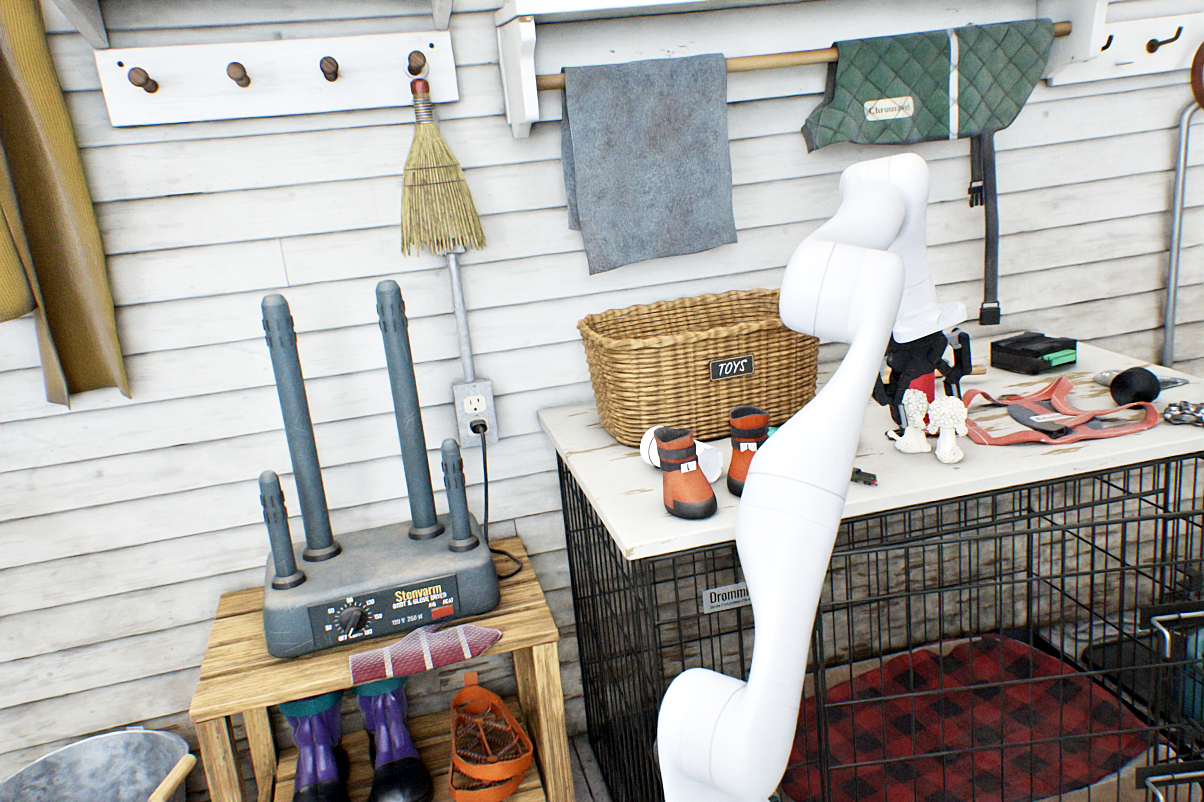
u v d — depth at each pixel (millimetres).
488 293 1700
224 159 1555
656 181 1594
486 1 1589
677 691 915
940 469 1347
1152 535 2183
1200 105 1899
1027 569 2081
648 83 1554
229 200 1571
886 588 2052
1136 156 1948
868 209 1105
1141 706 1903
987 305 1948
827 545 923
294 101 1535
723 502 1304
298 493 1549
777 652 887
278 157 1572
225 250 1588
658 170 1589
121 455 1626
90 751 1657
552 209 1700
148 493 1643
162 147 1534
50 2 1455
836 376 954
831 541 929
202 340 1607
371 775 1702
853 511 1275
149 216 1549
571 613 1888
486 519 1646
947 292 1924
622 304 1767
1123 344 2052
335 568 1534
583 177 1570
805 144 1780
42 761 1621
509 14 1454
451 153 1557
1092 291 1998
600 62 1632
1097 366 1714
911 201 1218
